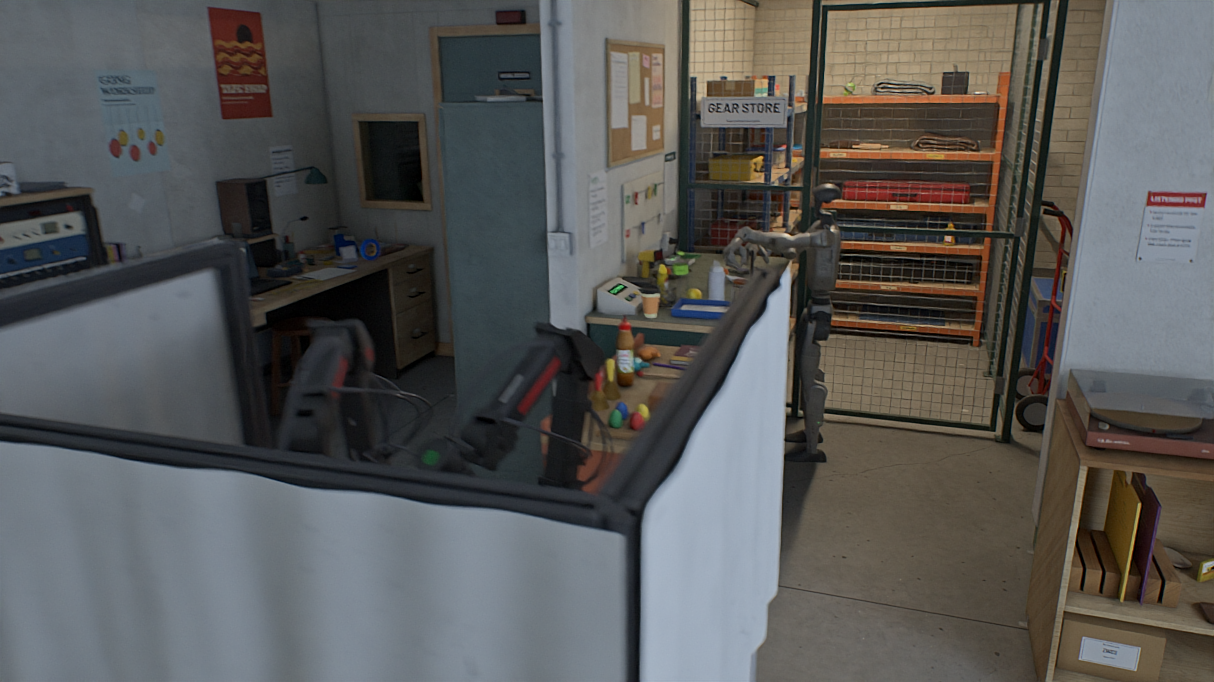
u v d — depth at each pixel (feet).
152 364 5.296
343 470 2.344
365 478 2.273
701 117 14.682
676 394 2.840
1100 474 9.143
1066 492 8.203
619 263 12.489
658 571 2.224
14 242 10.747
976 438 14.616
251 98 16.573
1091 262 8.651
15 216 10.731
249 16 16.342
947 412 14.747
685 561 2.517
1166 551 8.926
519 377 4.731
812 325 13.147
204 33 15.369
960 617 9.828
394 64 17.839
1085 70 18.547
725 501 3.050
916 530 11.708
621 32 11.717
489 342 11.661
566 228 10.815
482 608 2.186
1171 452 7.576
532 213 10.913
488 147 10.861
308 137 18.215
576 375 4.989
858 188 19.544
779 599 10.214
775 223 18.045
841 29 19.927
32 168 12.599
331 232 18.736
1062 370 9.026
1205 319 8.456
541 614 2.131
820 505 12.424
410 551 2.192
